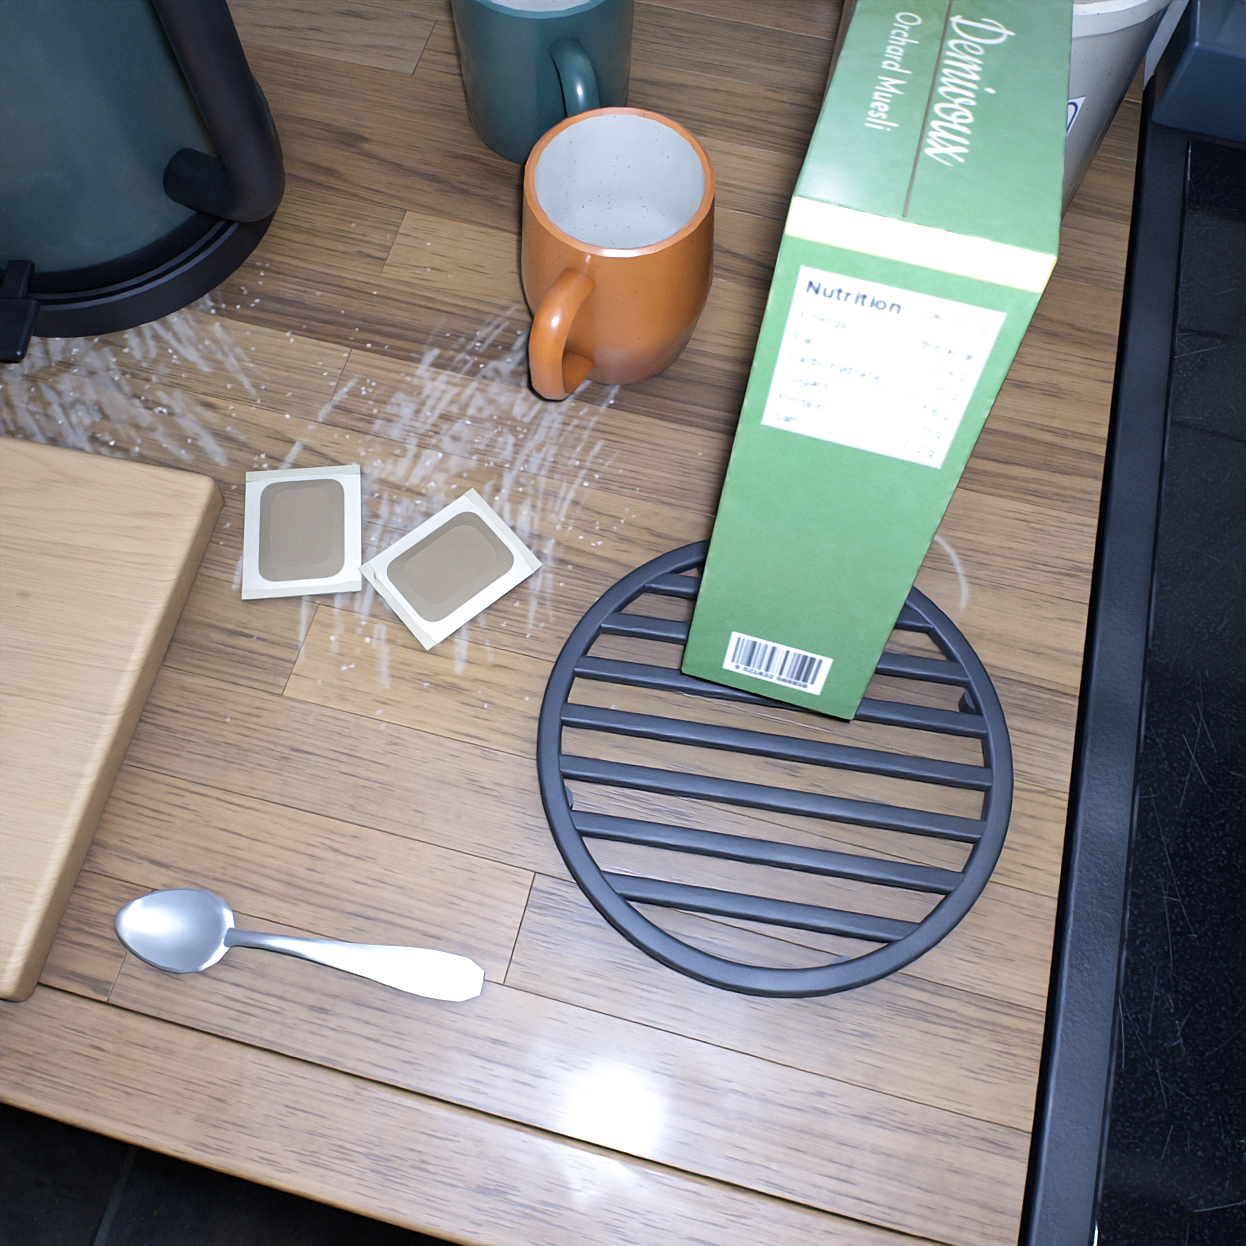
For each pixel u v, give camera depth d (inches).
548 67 21.34
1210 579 20.02
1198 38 22.46
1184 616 19.74
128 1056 17.01
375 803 18.51
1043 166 12.46
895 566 14.93
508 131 22.92
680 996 17.41
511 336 22.13
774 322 12.81
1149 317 22.38
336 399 21.52
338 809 18.47
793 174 23.77
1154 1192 16.23
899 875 17.46
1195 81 23.12
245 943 17.07
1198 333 22.06
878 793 18.66
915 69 13.54
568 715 18.40
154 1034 17.13
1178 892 17.90
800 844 18.32
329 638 19.63
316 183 23.53
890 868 17.50
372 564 20.06
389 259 22.81
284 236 23.00
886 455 13.70
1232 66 22.61
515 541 20.26
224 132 18.06
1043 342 22.18
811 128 24.26
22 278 20.56
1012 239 11.56
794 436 13.86
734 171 23.79
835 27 25.41
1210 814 18.39
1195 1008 17.22
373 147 23.93
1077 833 18.43
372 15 25.41
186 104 20.33
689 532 20.50
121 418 21.30
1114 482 20.95
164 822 18.37
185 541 19.41
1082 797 18.65
